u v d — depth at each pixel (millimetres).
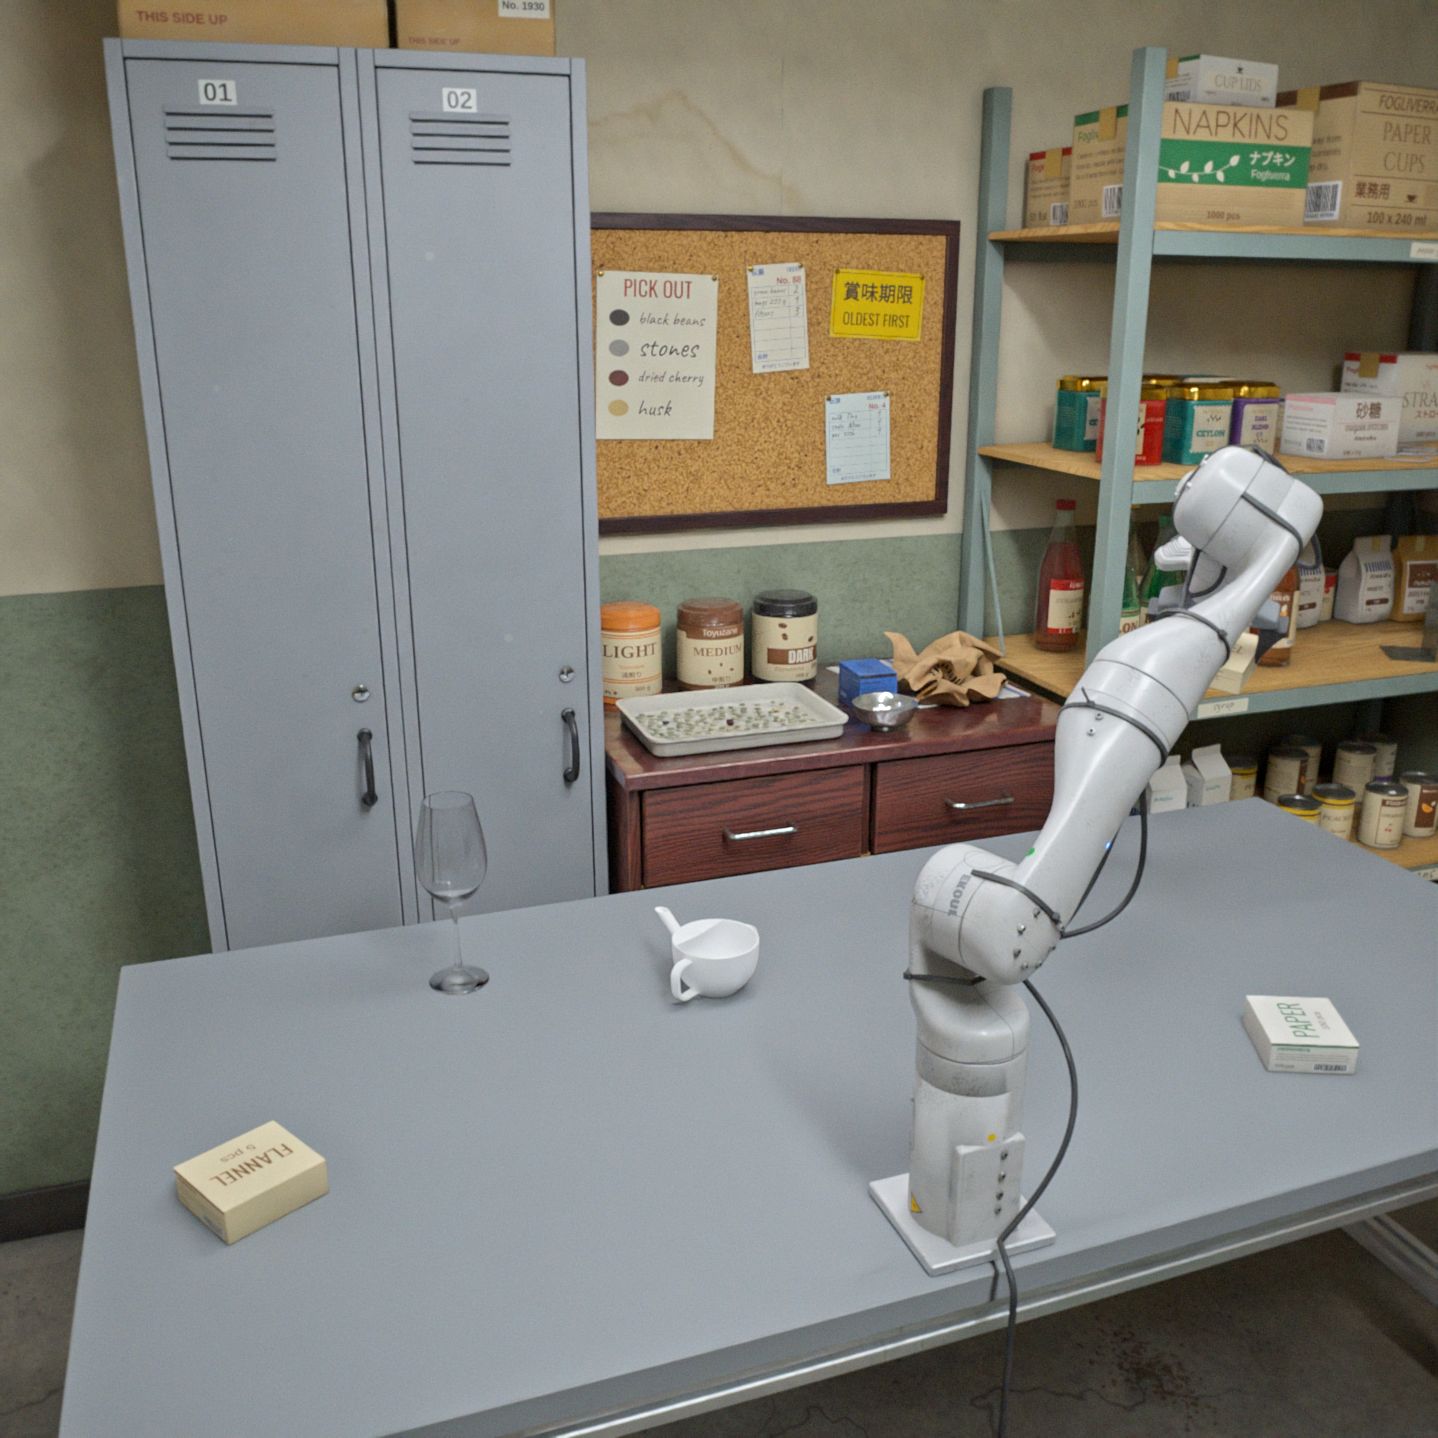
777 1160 1242
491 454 1744
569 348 1738
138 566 1993
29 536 1930
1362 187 2054
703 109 2075
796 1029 1466
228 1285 1078
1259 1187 1198
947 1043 1067
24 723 2000
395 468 1708
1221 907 1755
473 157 1631
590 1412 1006
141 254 1541
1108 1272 1158
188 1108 1318
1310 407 2210
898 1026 1471
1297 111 1970
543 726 1876
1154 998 1527
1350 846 1949
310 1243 1128
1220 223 1986
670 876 1924
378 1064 1397
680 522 2236
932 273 2263
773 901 1777
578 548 1820
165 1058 1405
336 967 1600
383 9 1609
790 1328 1037
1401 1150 1247
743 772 1907
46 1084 2169
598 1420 1019
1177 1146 1258
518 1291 1075
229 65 1515
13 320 1844
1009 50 2211
